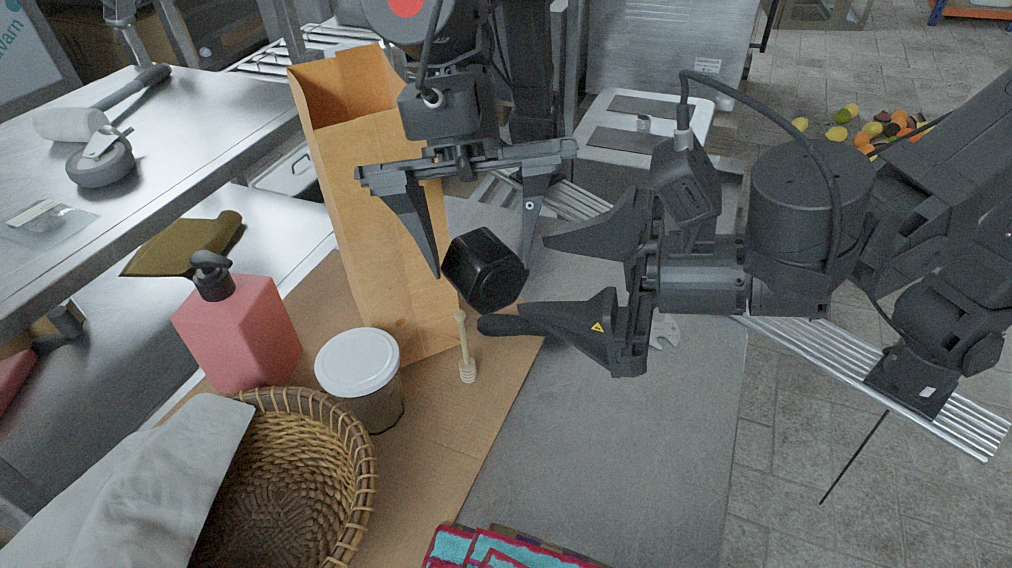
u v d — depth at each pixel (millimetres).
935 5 3065
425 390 649
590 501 551
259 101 1088
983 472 1203
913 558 1081
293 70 561
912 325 533
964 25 3093
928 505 1155
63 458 866
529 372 670
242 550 513
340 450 548
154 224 825
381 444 599
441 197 553
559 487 563
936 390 570
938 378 558
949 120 366
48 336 1057
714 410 624
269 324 617
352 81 592
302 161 1756
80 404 941
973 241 482
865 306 1571
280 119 1028
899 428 1287
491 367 670
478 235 450
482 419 617
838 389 1371
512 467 580
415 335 662
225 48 2694
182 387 669
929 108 2409
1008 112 348
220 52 2657
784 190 312
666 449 590
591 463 581
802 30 3134
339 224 559
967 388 1360
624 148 1587
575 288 774
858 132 2282
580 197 901
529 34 691
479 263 425
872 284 357
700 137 1622
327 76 576
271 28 2567
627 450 591
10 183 894
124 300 1126
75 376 986
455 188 2082
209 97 1110
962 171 348
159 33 2377
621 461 582
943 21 3150
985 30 3028
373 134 480
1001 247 470
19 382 964
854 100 2490
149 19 2324
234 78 1175
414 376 665
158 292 1140
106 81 1188
